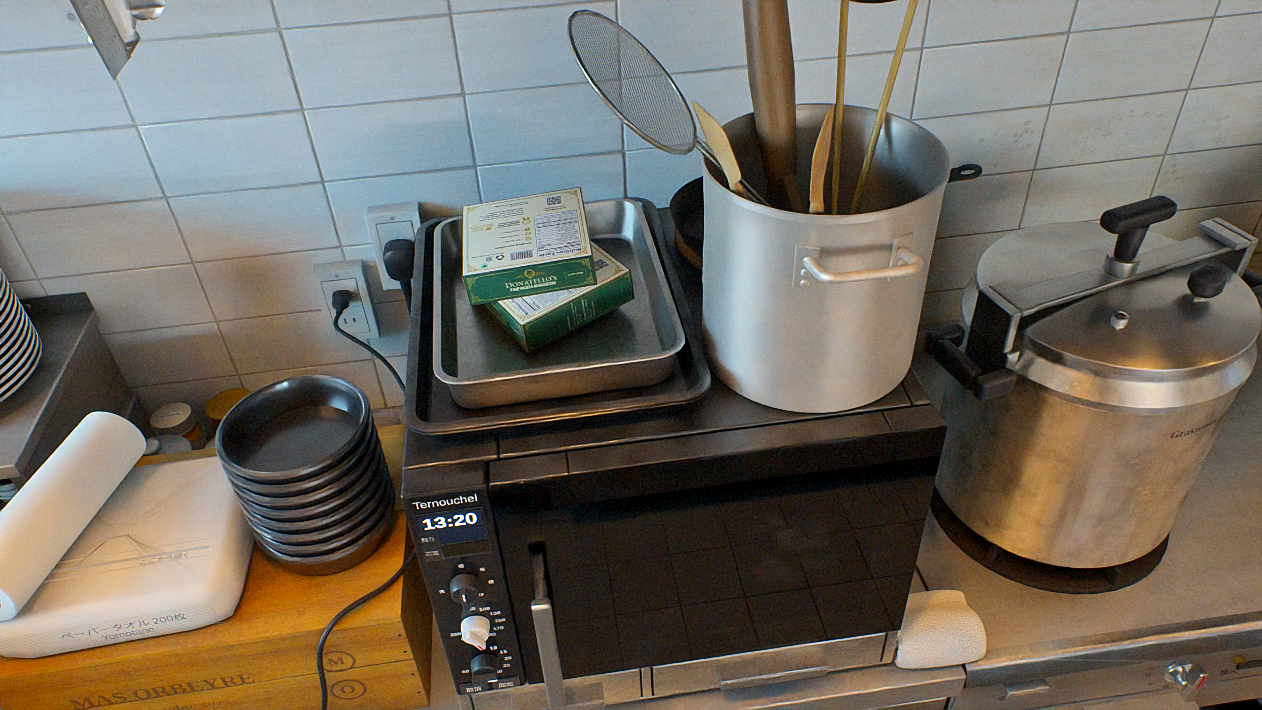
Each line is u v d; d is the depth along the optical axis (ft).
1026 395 3.363
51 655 3.147
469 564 2.871
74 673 3.146
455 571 2.882
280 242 4.215
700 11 3.823
